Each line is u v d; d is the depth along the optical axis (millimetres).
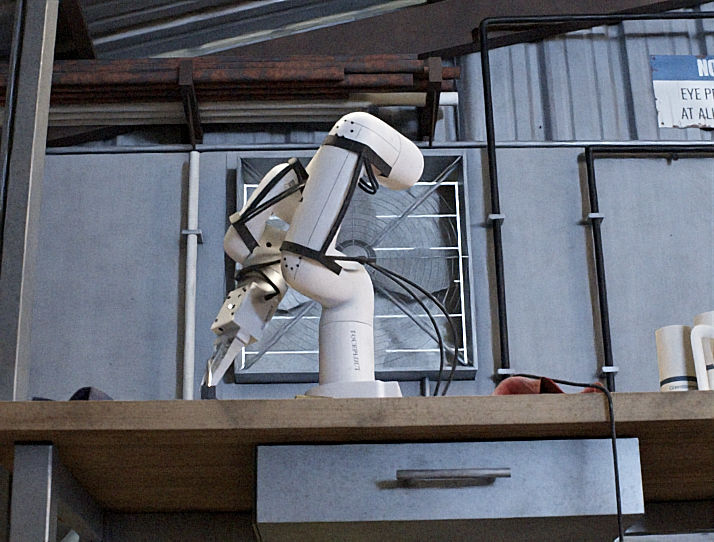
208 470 1815
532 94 4721
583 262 4346
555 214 4409
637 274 4333
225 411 1618
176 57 4330
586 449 1667
